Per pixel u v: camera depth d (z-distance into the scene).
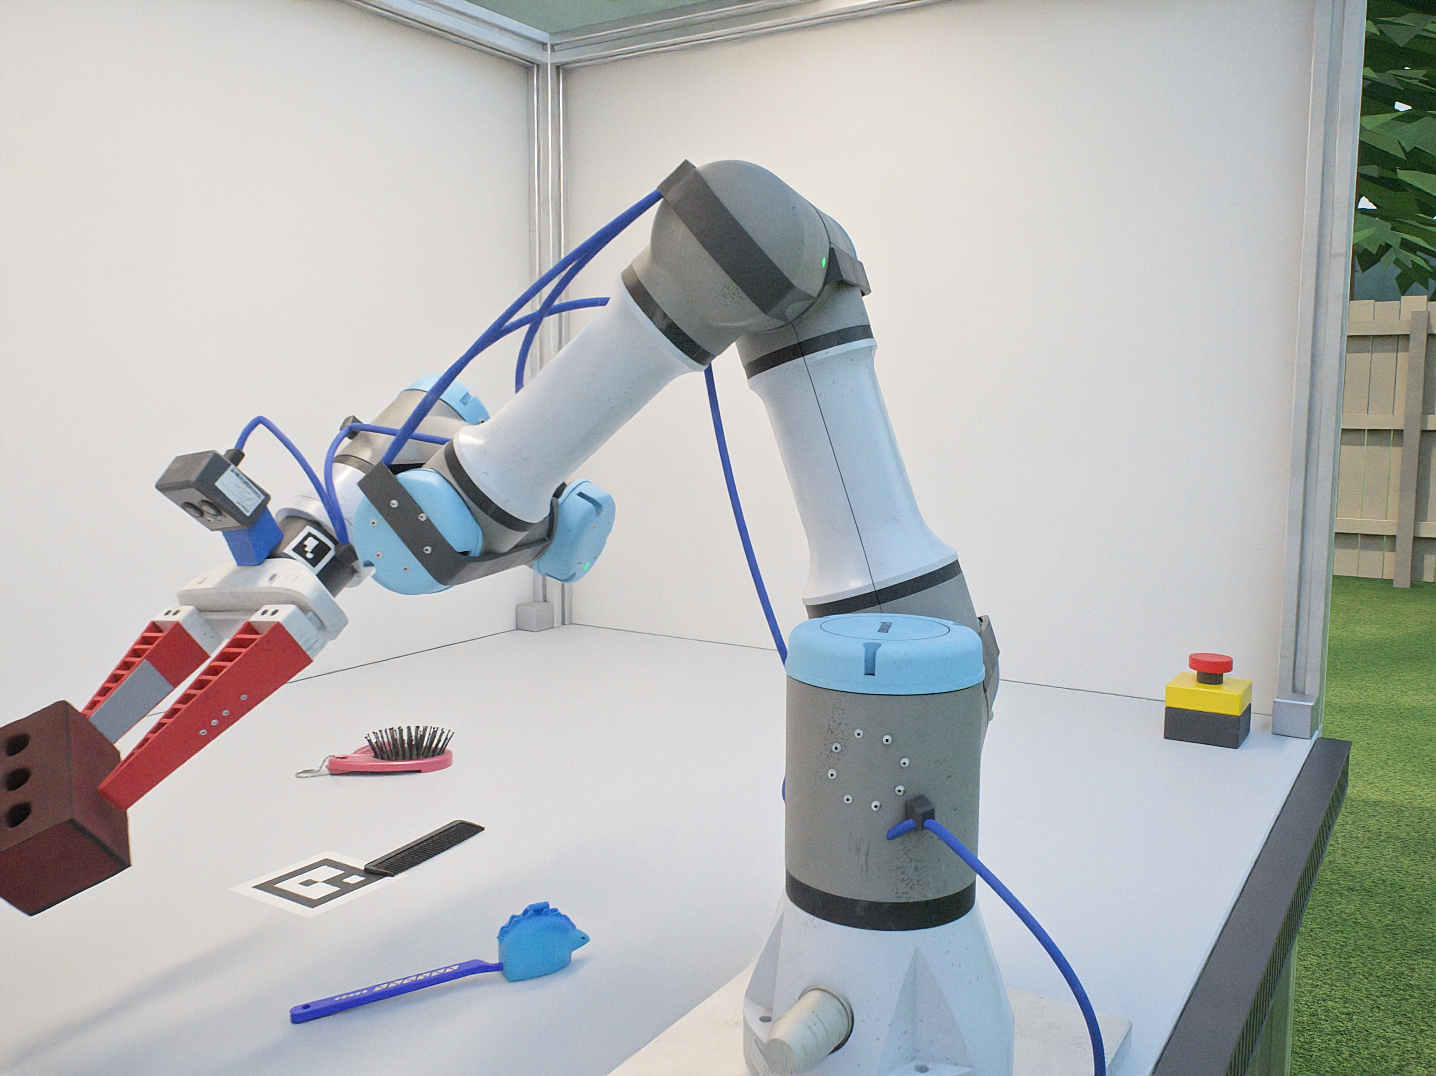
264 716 1.239
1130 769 1.073
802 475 0.655
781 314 0.584
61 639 1.158
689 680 1.405
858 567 0.640
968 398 1.405
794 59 1.485
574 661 1.504
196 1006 0.649
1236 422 1.253
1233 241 1.239
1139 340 1.297
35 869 0.546
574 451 0.604
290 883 0.813
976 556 1.417
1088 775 1.056
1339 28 1.144
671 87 1.583
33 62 1.102
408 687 1.366
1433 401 7.616
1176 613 1.302
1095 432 1.331
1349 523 7.896
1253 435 1.245
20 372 1.110
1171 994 0.667
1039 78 1.328
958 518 1.425
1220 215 1.243
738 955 0.711
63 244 1.136
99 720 0.639
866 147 1.444
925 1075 0.518
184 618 0.678
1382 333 7.697
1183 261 1.266
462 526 0.596
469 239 1.585
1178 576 1.298
